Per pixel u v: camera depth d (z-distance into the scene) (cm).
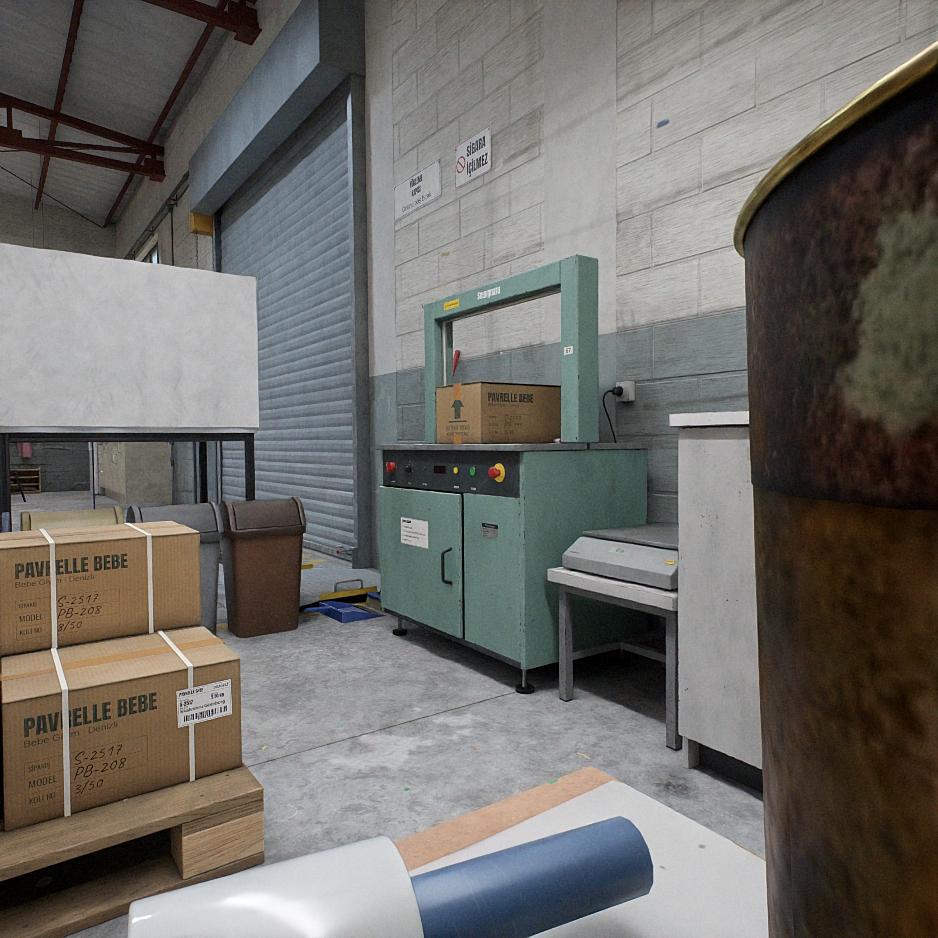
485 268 325.1
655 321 243.1
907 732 13.1
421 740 180.6
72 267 262.3
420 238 372.0
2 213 1113.2
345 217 440.9
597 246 264.8
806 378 15.8
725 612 152.4
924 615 12.6
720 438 152.2
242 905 25.0
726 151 218.5
